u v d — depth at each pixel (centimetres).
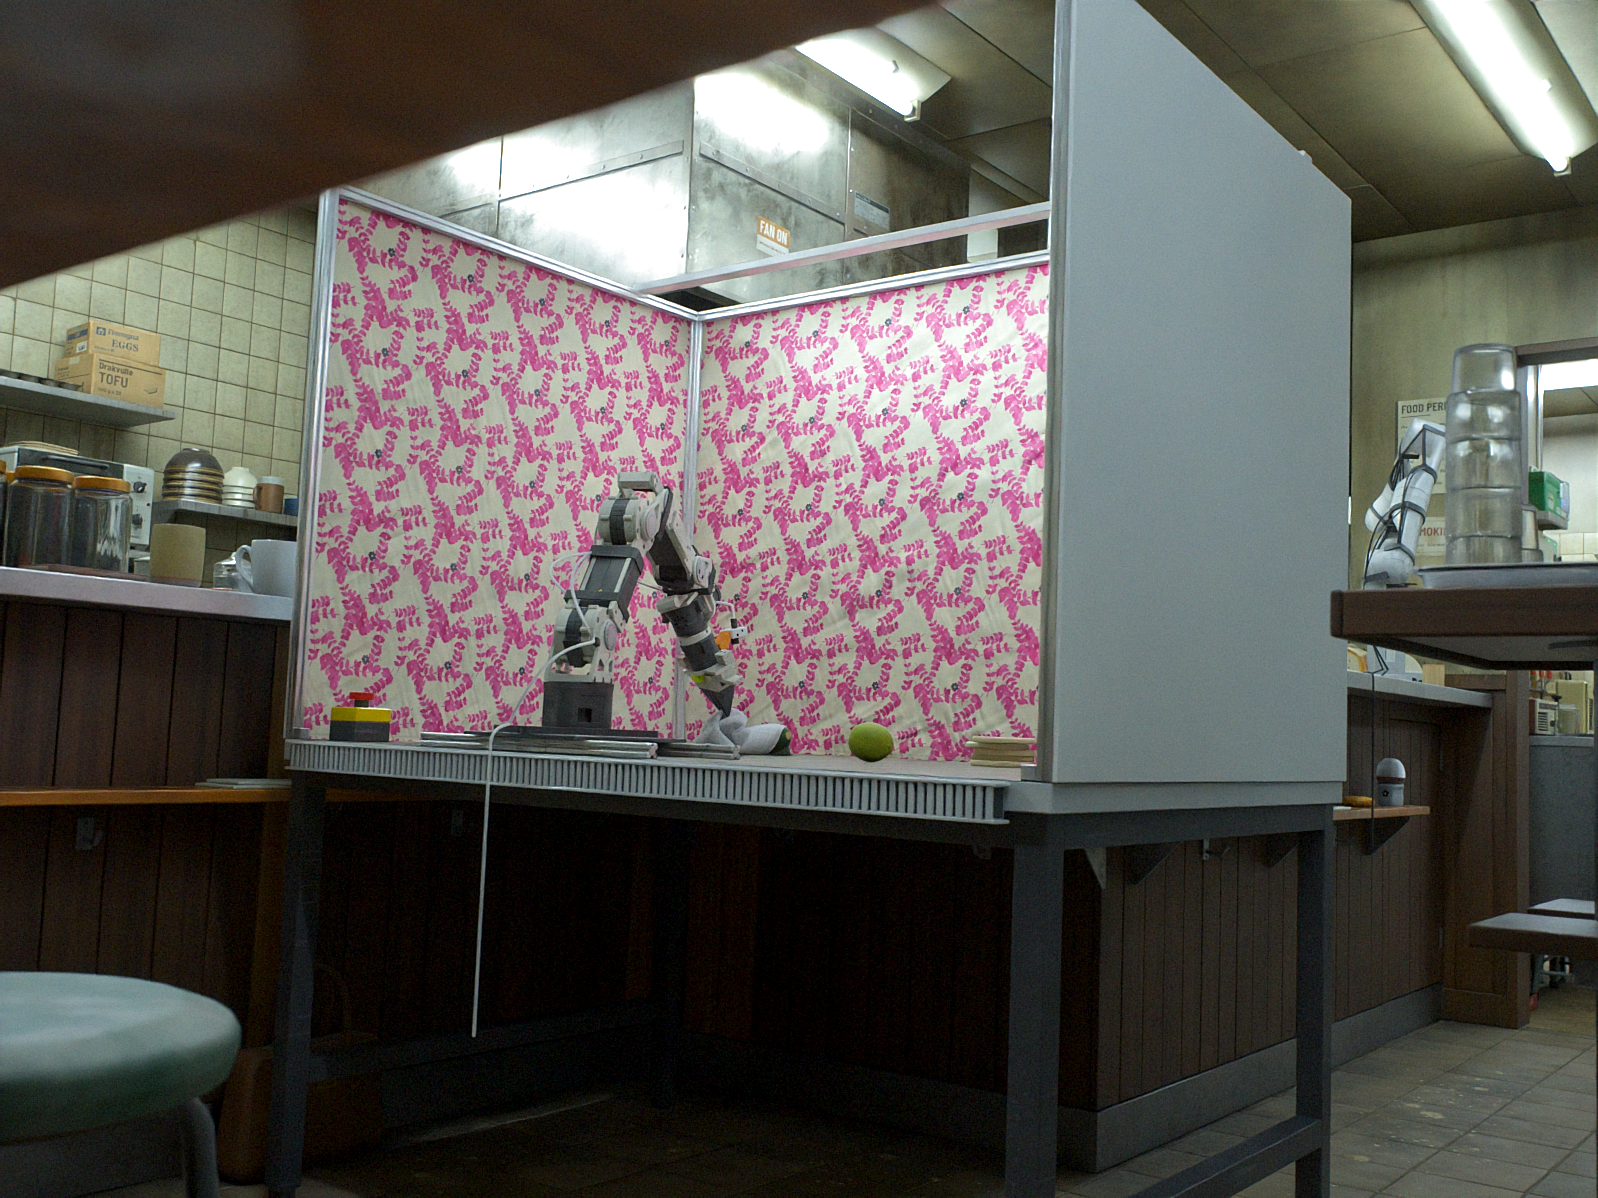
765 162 362.9
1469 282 469.5
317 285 254.8
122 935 247.0
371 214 264.3
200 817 258.2
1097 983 278.9
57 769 239.2
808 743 302.3
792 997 320.0
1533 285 458.1
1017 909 166.3
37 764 236.7
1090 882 281.5
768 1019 323.5
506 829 311.9
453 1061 299.2
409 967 291.6
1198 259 196.9
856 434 302.2
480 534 282.0
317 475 252.2
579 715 221.0
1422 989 438.8
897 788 172.7
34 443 387.6
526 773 209.1
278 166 32.4
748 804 185.0
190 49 26.8
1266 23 346.3
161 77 28.1
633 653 313.4
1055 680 164.9
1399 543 397.3
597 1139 286.5
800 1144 287.8
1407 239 482.1
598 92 28.0
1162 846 286.3
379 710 247.2
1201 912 315.5
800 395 311.8
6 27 26.3
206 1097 258.0
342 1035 270.0
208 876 259.1
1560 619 129.2
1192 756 192.0
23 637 235.4
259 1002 266.3
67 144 31.6
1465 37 330.6
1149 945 295.4
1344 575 239.8
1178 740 188.8
